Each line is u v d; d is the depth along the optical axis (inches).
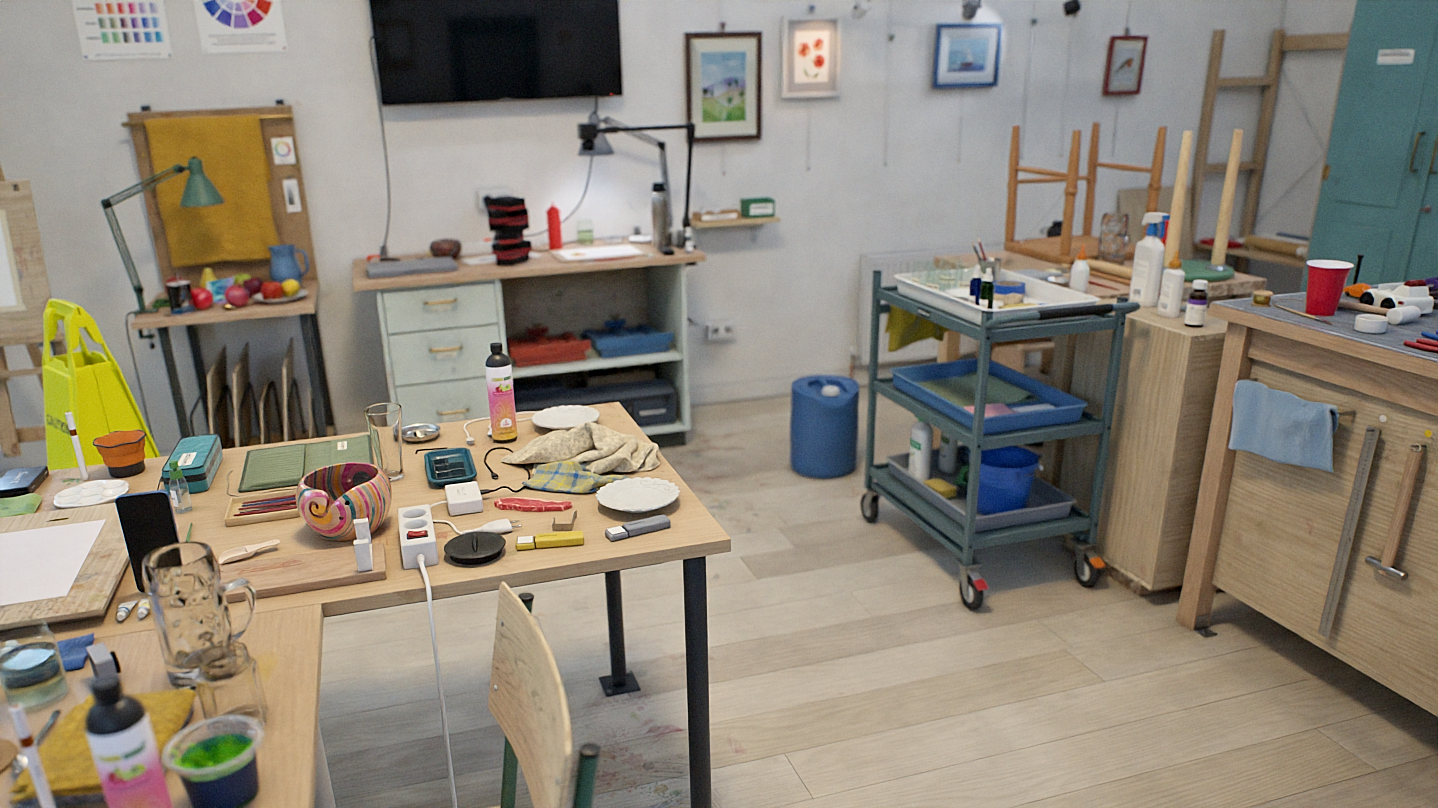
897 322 129.27
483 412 153.98
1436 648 83.60
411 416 150.96
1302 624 96.42
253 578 61.21
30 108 141.30
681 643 109.72
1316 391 91.50
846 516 139.36
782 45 167.90
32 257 127.01
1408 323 88.46
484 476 77.55
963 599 115.32
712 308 181.94
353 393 168.63
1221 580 105.70
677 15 162.54
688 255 153.66
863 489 148.03
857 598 117.86
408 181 159.54
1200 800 83.81
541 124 162.39
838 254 185.38
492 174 162.90
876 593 118.84
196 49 144.74
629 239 165.77
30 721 48.87
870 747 91.96
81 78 141.84
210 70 146.18
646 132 167.67
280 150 150.26
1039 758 89.68
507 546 65.91
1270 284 206.51
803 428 150.20
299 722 48.31
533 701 49.76
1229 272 127.00
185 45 144.17
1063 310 101.49
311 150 153.87
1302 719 93.61
